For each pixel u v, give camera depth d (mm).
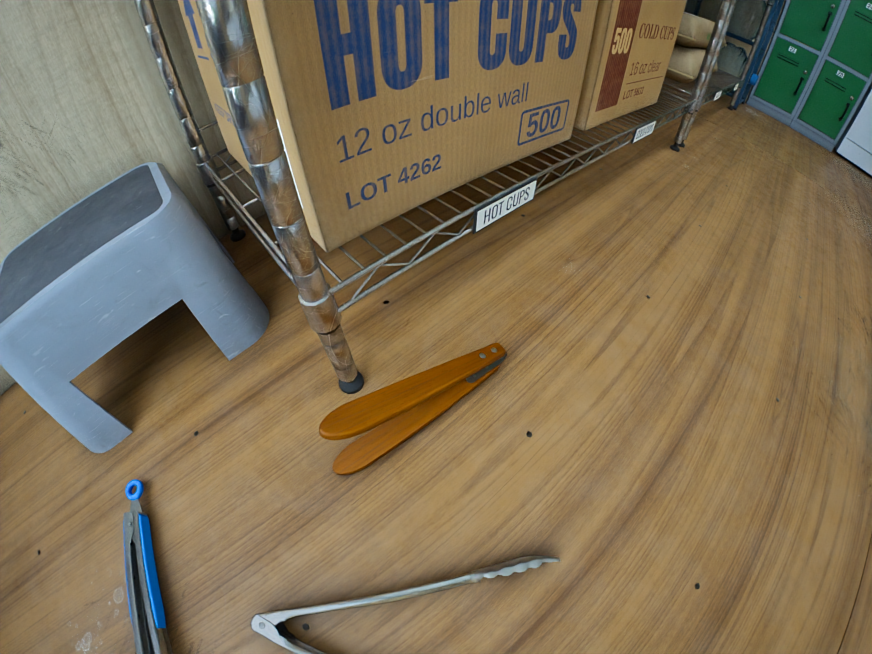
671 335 473
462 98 312
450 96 302
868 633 176
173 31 348
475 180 716
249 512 342
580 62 382
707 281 541
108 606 255
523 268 556
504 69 317
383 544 327
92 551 290
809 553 264
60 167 345
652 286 532
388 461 381
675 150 866
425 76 270
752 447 360
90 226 315
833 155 1142
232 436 395
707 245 602
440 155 345
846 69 874
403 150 312
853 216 754
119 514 323
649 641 248
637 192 706
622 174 753
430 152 334
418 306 512
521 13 277
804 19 899
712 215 669
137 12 296
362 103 252
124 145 402
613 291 526
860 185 953
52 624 223
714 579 275
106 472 354
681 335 473
